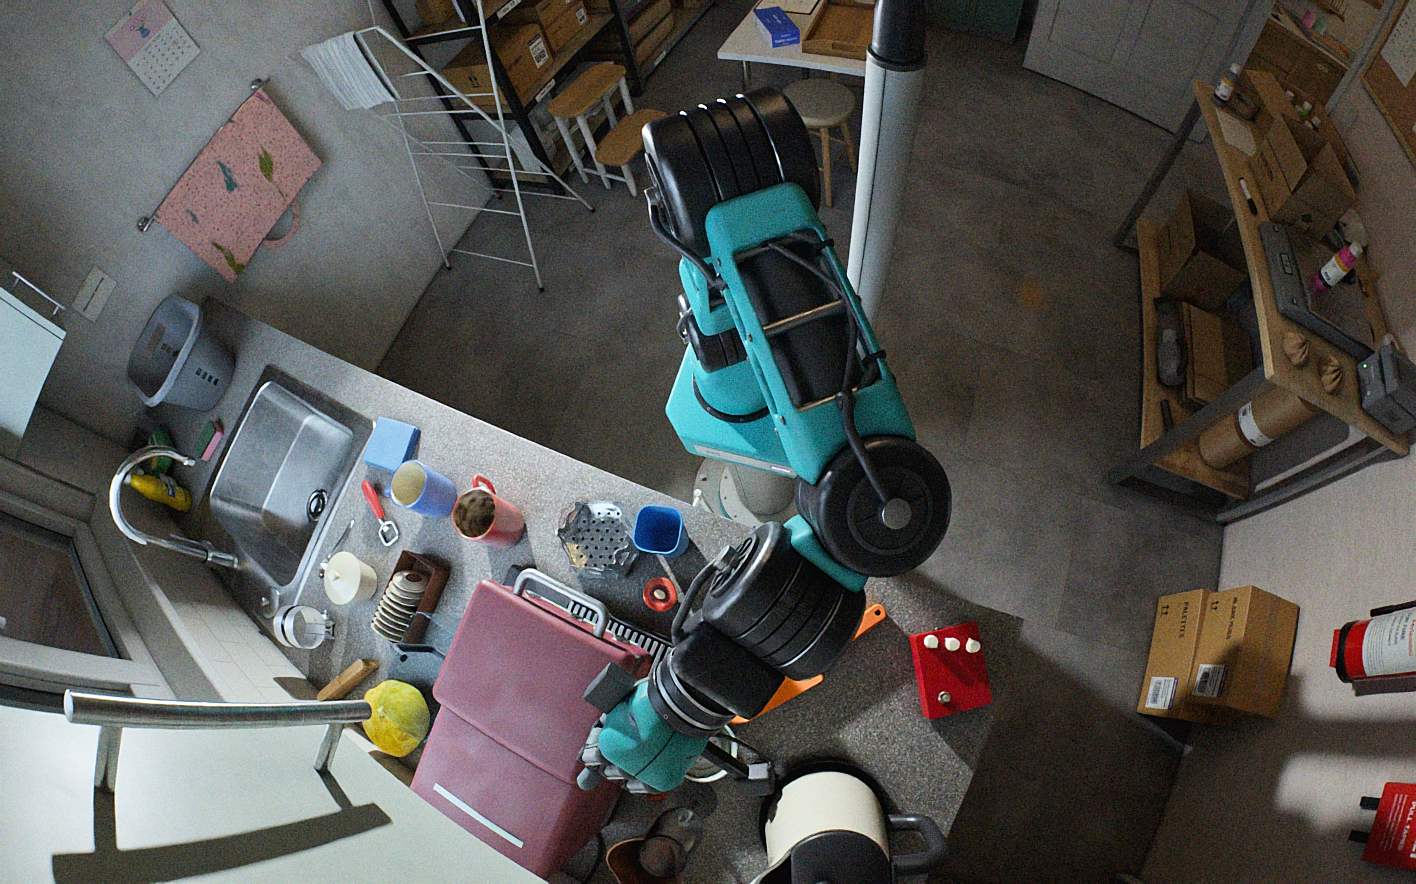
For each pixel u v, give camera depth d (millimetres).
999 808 1207
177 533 923
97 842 59
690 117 290
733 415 852
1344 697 573
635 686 323
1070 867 1065
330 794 182
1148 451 1288
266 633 815
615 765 313
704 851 598
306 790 173
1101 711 1254
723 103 296
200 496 983
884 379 271
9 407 479
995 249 1949
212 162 1109
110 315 979
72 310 841
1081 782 1178
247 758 164
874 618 678
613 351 2018
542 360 2055
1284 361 730
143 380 1011
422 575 798
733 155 284
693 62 2760
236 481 1046
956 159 2172
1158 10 1598
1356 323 657
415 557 784
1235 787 811
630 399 1925
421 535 848
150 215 1017
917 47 343
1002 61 2464
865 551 256
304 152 1420
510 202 2479
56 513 596
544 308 2158
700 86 2639
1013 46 2525
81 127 673
